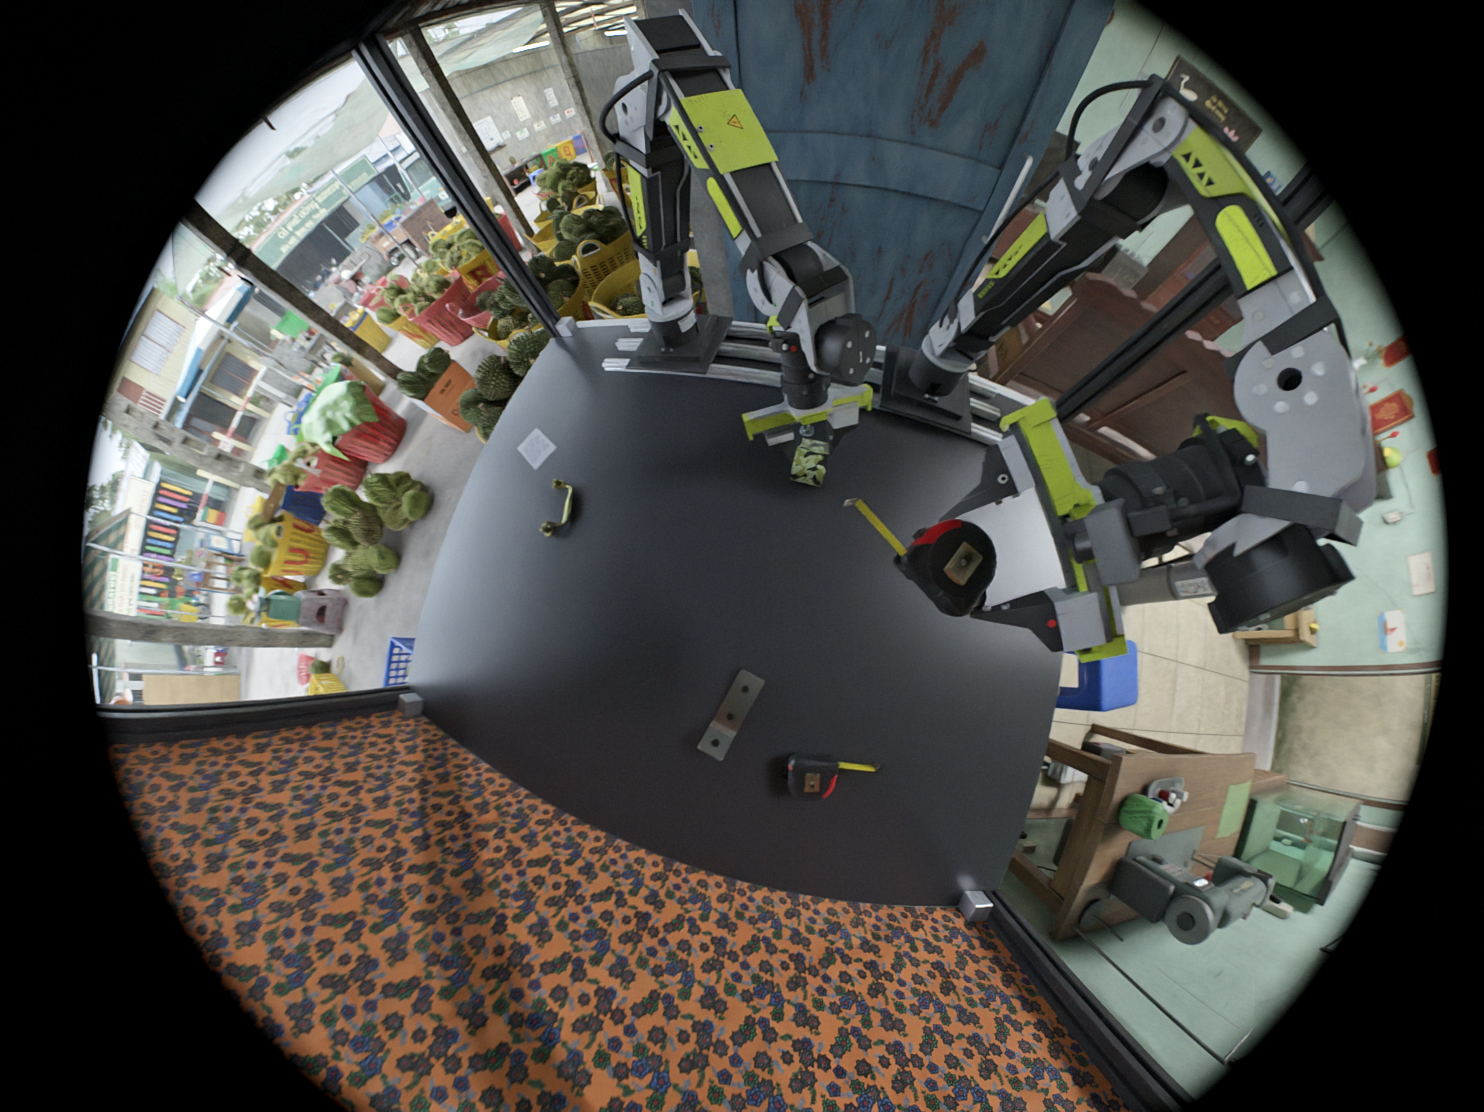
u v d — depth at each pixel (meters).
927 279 0.698
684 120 0.099
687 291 0.394
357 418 1.199
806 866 0.341
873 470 0.453
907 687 0.388
